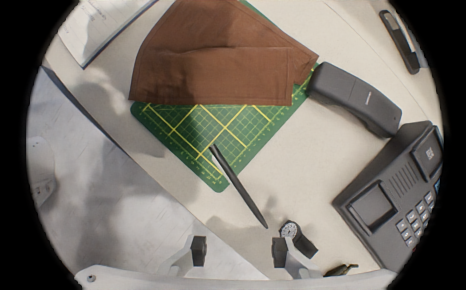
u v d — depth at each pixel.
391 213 0.224
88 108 0.245
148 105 0.247
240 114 0.252
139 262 0.401
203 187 0.251
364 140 0.263
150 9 0.252
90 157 0.401
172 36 0.252
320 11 0.265
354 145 0.262
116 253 0.398
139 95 0.245
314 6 0.265
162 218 0.406
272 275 0.252
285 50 0.241
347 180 0.261
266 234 0.253
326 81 0.228
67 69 0.244
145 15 0.252
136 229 0.402
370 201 0.228
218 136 0.250
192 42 0.250
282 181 0.256
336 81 0.228
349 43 0.266
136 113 0.246
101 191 0.400
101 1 0.240
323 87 0.228
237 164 0.251
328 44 0.264
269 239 0.253
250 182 0.254
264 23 0.256
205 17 0.254
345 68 0.264
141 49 0.249
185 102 0.248
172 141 0.247
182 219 0.408
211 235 0.410
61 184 0.395
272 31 0.256
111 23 0.241
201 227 0.410
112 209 0.401
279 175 0.256
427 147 0.208
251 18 0.255
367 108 0.226
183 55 0.227
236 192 0.253
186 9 0.254
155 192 0.407
